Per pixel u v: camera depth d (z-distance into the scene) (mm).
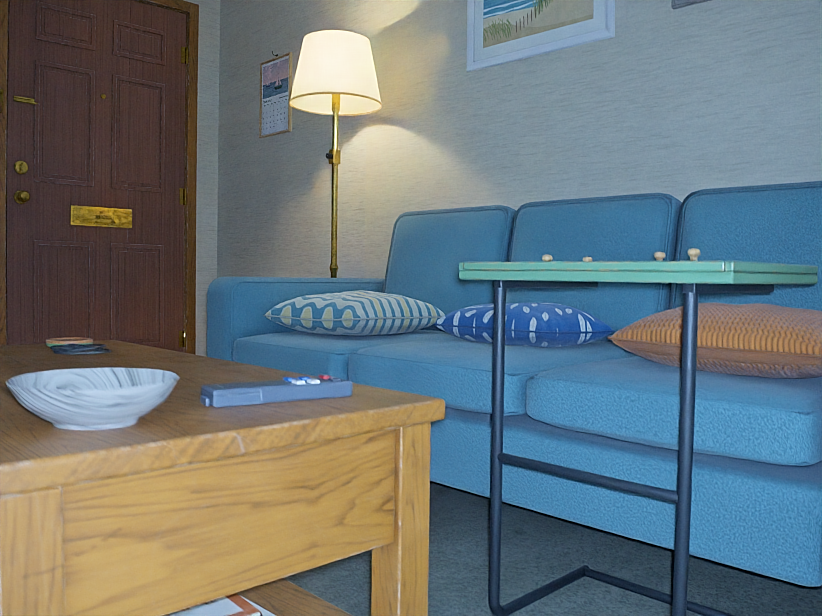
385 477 905
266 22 3732
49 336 3502
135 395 703
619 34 2299
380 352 1787
